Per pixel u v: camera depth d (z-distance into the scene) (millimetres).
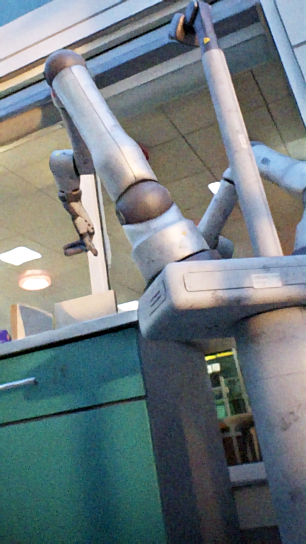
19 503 1211
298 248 1102
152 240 986
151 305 937
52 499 1181
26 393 1307
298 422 842
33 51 2606
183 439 1291
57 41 2555
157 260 976
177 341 1477
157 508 1078
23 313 1460
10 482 1239
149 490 1098
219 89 1183
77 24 2550
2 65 2671
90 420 1209
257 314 934
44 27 2636
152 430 1159
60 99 1183
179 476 1202
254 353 921
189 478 1248
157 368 1288
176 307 844
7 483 1242
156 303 910
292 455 832
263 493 1482
